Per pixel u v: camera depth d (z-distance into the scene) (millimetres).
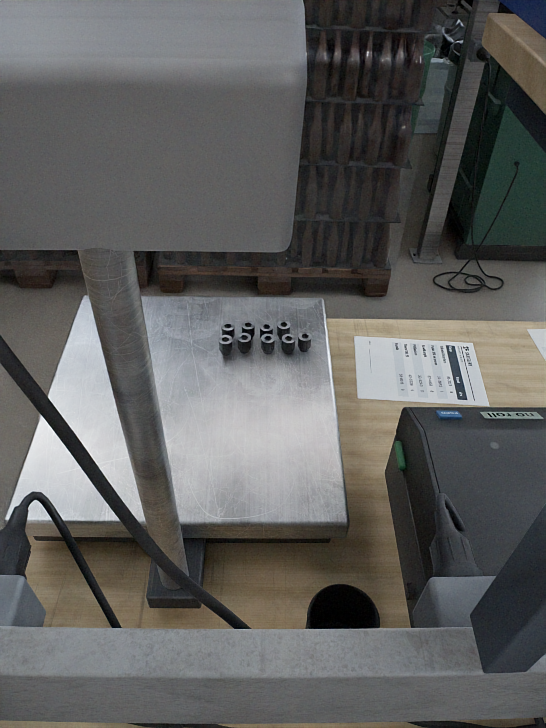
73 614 664
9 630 381
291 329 896
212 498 680
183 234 312
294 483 697
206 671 367
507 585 336
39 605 464
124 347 379
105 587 689
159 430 455
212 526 659
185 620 664
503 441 627
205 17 230
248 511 669
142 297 944
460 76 2186
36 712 425
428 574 593
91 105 231
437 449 618
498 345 1014
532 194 2543
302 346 850
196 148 254
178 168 265
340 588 602
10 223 302
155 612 669
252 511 669
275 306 935
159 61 220
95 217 298
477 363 980
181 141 250
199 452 726
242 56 222
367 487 799
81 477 695
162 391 798
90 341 866
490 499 575
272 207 292
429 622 438
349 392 925
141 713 425
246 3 235
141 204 289
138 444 451
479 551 534
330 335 1021
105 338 374
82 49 221
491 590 359
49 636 380
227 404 784
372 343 1009
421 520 622
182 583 386
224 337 843
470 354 995
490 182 2502
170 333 883
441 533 497
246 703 407
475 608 385
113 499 336
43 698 398
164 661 371
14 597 423
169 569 375
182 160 261
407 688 387
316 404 788
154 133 246
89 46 222
